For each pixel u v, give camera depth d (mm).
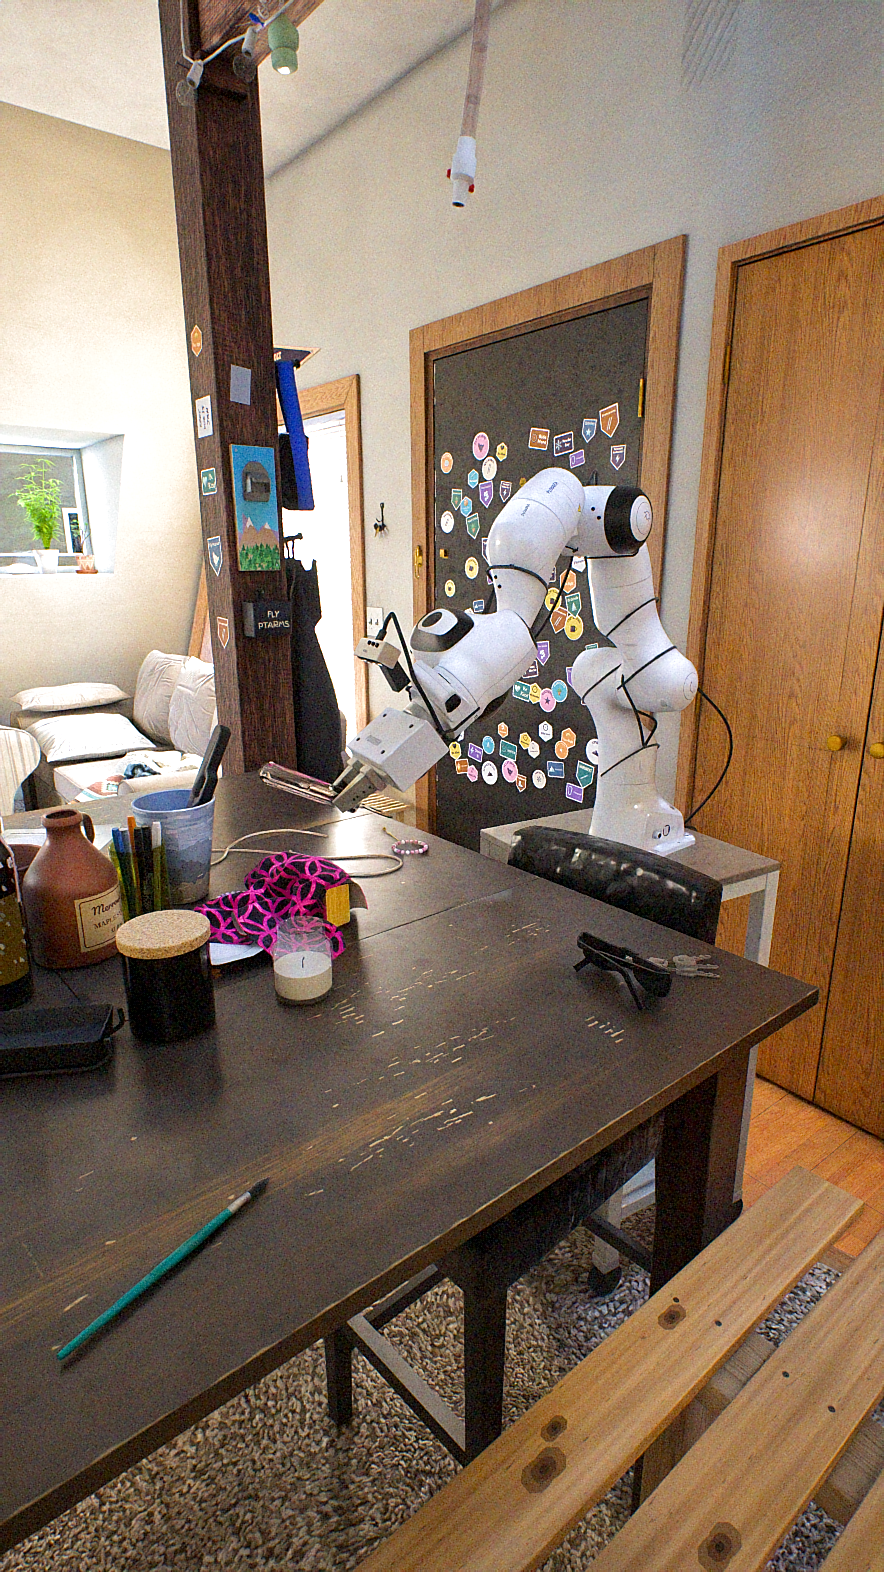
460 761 3112
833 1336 866
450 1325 1574
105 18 2401
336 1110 769
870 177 1694
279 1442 1369
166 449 4061
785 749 2066
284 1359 550
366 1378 1474
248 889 1235
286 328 3520
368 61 2612
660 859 1266
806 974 2134
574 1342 1540
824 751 1988
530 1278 1676
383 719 1108
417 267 2810
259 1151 716
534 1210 1024
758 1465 744
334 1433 1382
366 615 3432
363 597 3401
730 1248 976
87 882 1017
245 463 1790
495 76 2404
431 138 2650
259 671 1933
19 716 4254
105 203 3234
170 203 3348
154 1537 1238
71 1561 1209
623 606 1449
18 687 4569
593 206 2223
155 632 4796
